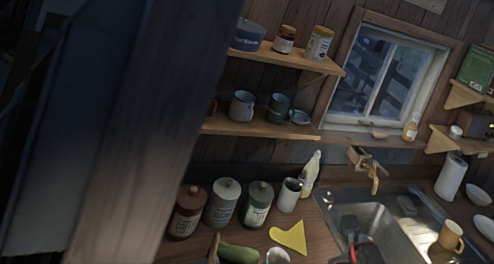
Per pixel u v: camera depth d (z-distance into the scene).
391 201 1.541
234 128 1.026
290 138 1.123
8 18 3.187
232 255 0.947
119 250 0.455
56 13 2.273
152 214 0.462
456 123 1.782
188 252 0.941
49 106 0.487
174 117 0.439
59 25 2.286
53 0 2.255
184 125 0.448
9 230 0.509
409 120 1.757
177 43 0.414
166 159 0.450
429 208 1.561
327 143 1.365
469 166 2.081
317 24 1.273
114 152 0.415
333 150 1.494
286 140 1.250
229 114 1.081
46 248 0.540
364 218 1.475
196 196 0.996
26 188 0.503
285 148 1.367
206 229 1.036
